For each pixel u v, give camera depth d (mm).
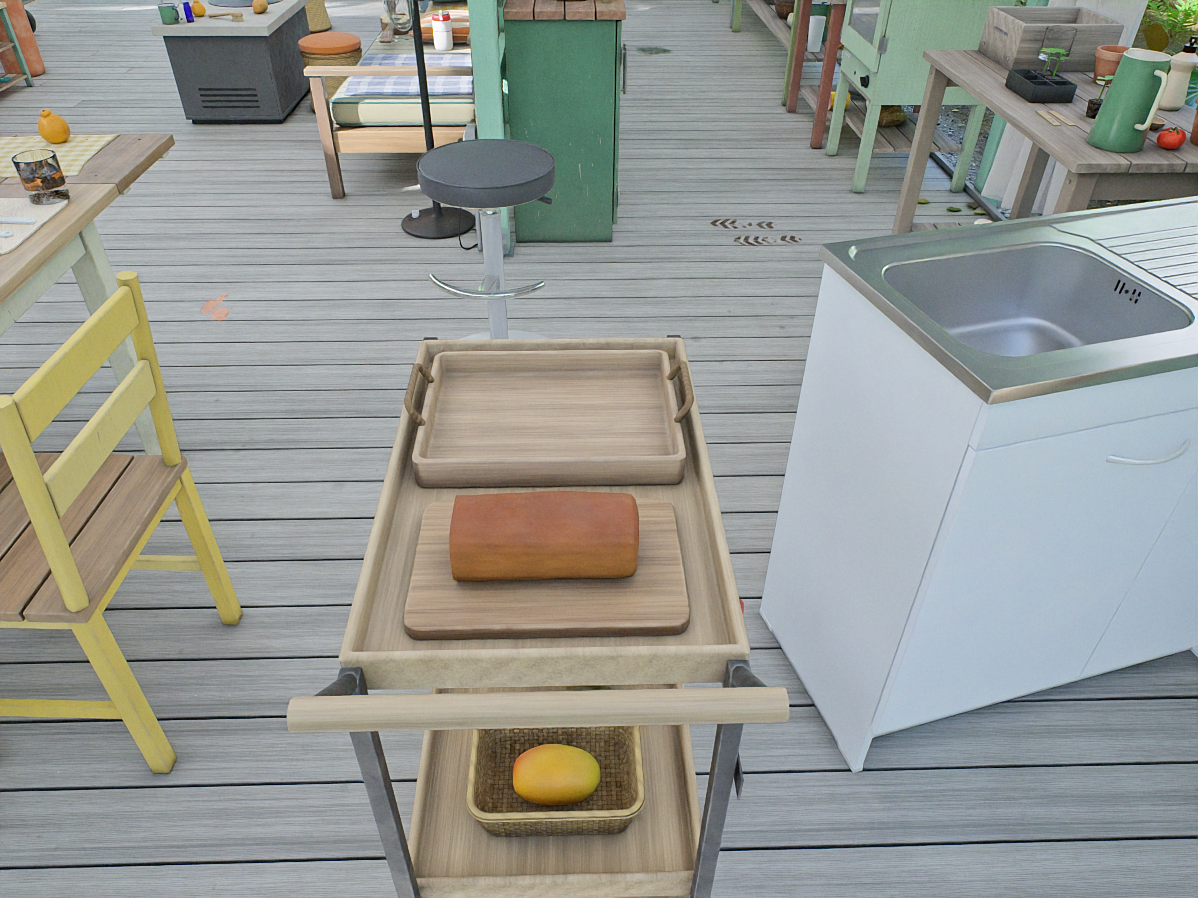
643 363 1259
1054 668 1557
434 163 2281
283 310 3011
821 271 3280
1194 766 1629
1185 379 1157
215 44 4376
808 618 1689
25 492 1173
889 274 1345
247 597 1951
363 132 3658
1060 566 1350
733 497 2236
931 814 1550
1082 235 1422
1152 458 1243
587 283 3188
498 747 1287
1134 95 1927
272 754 1636
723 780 926
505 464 1047
